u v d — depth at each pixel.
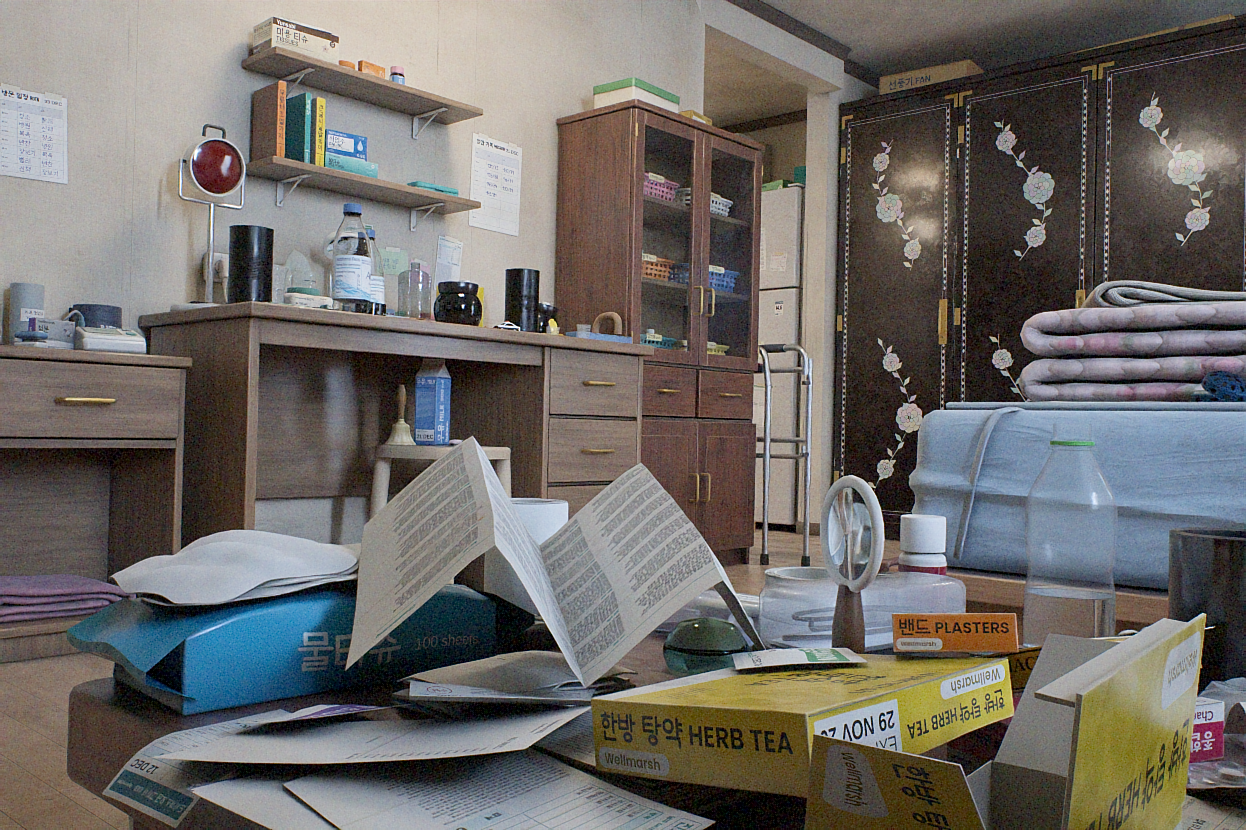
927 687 0.434
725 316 4.034
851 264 5.109
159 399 2.280
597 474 3.097
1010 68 4.603
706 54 5.157
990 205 4.651
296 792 0.452
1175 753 0.349
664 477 3.559
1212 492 1.487
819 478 5.104
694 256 3.669
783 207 5.280
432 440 2.856
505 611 0.755
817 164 5.153
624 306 3.455
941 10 4.558
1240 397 1.588
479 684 0.588
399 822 0.419
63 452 2.479
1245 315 1.663
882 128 5.014
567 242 3.640
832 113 5.146
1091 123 4.370
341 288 2.491
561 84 3.706
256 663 0.603
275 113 2.754
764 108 5.994
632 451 3.207
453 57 3.359
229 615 0.599
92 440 2.197
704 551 0.579
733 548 3.851
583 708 0.497
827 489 5.146
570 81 3.738
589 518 0.725
